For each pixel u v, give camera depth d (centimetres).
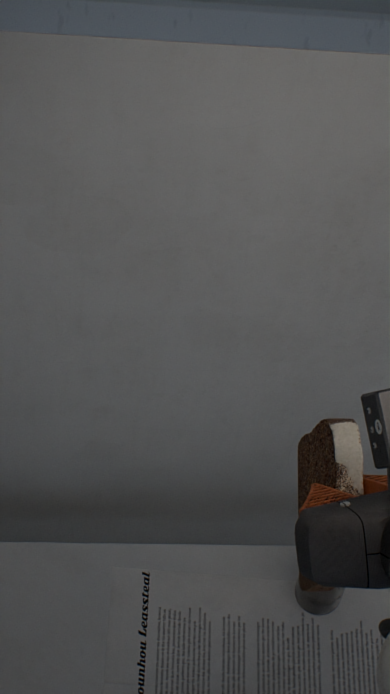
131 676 111.3
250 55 88.6
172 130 92.8
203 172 96.0
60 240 99.8
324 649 114.9
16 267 101.6
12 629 112.7
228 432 119.4
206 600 116.5
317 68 89.8
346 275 105.3
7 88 88.9
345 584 78.3
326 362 113.2
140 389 113.8
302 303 107.4
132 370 111.8
